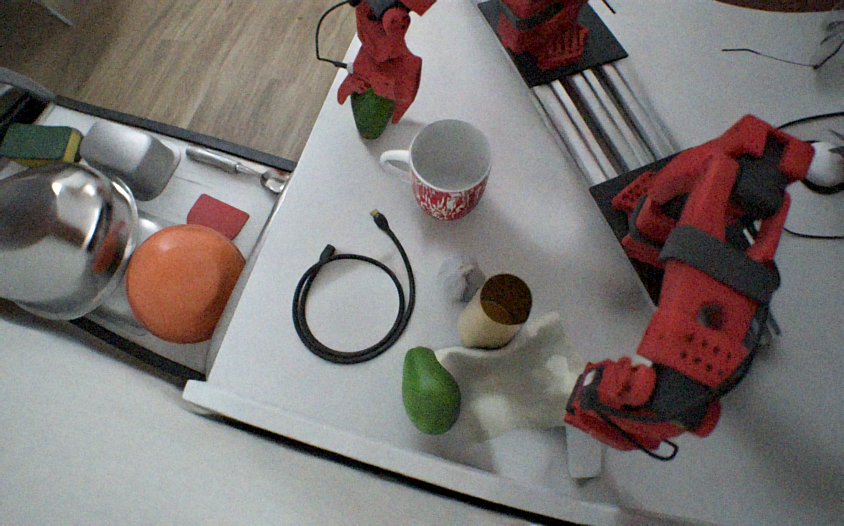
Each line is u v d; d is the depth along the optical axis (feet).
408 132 1.872
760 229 0.865
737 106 1.945
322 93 5.432
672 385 0.792
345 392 1.563
